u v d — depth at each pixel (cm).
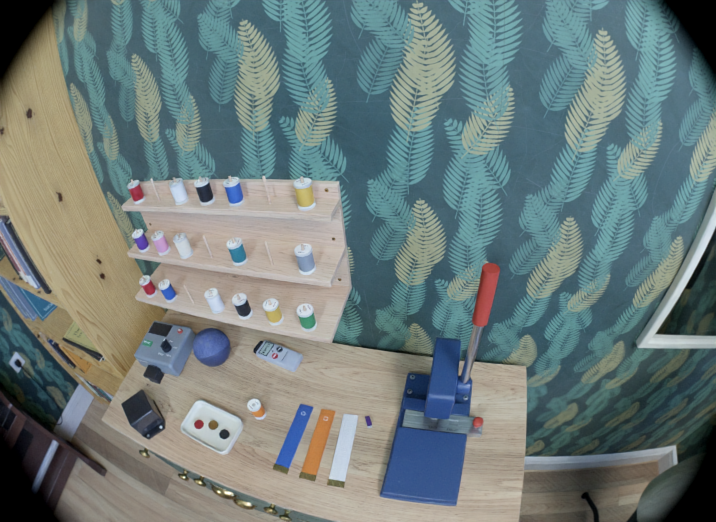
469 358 54.1
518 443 63.6
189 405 75.7
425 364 82.0
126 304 90.1
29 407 116.6
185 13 43.4
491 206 56.0
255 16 43.0
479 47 40.0
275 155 59.5
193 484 133.9
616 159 43.7
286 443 68.4
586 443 107.6
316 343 89.1
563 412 93.7
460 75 43.5
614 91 37.1
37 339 129.5
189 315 98.5
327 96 50.3
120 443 146.5
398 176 56.9
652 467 110.1
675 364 68.4
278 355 84.3
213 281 79.3
